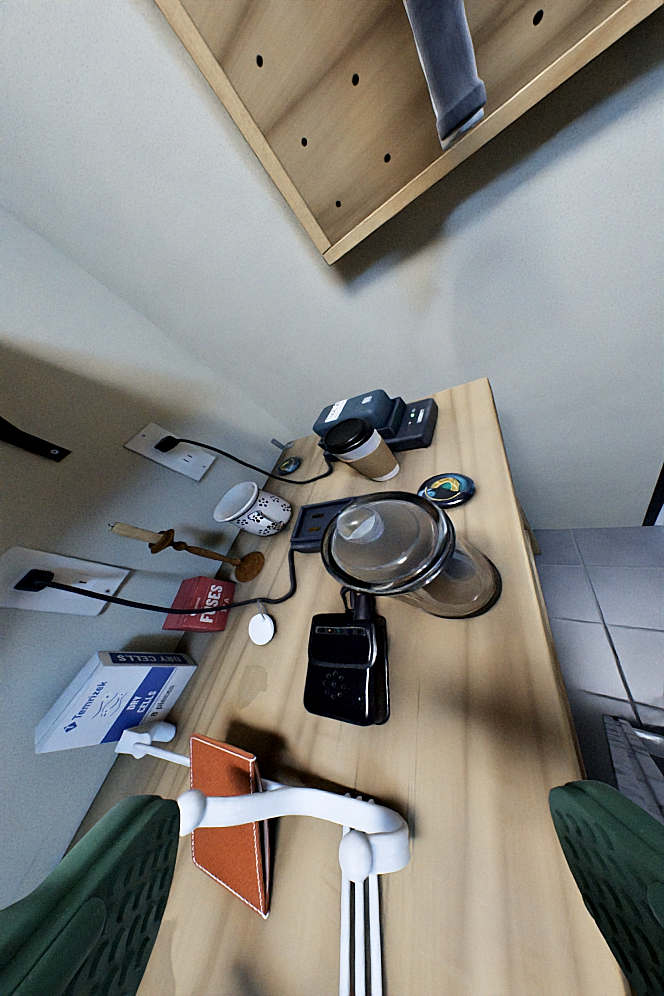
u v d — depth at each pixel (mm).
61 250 381
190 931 178
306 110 228
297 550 340
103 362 392
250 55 209
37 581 263
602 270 302
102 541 344
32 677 276
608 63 198
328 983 138
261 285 378
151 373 441
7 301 328
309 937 151
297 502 450
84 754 290
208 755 208
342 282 357
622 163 236
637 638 668
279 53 206
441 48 158
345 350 447
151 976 174
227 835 185
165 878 50
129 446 385
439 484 299
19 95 260
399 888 145
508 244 296
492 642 192
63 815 270
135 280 402
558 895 121
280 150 250
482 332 384
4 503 288
